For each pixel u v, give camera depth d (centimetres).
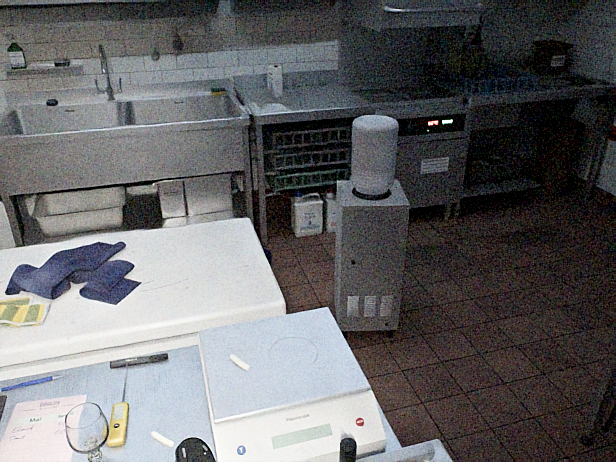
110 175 296.3
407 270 320.4
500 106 361.4
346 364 110.4
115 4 319.7
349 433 100.5
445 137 343.1
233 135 305.9
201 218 338.5
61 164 286.1
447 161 352.5
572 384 236.2
